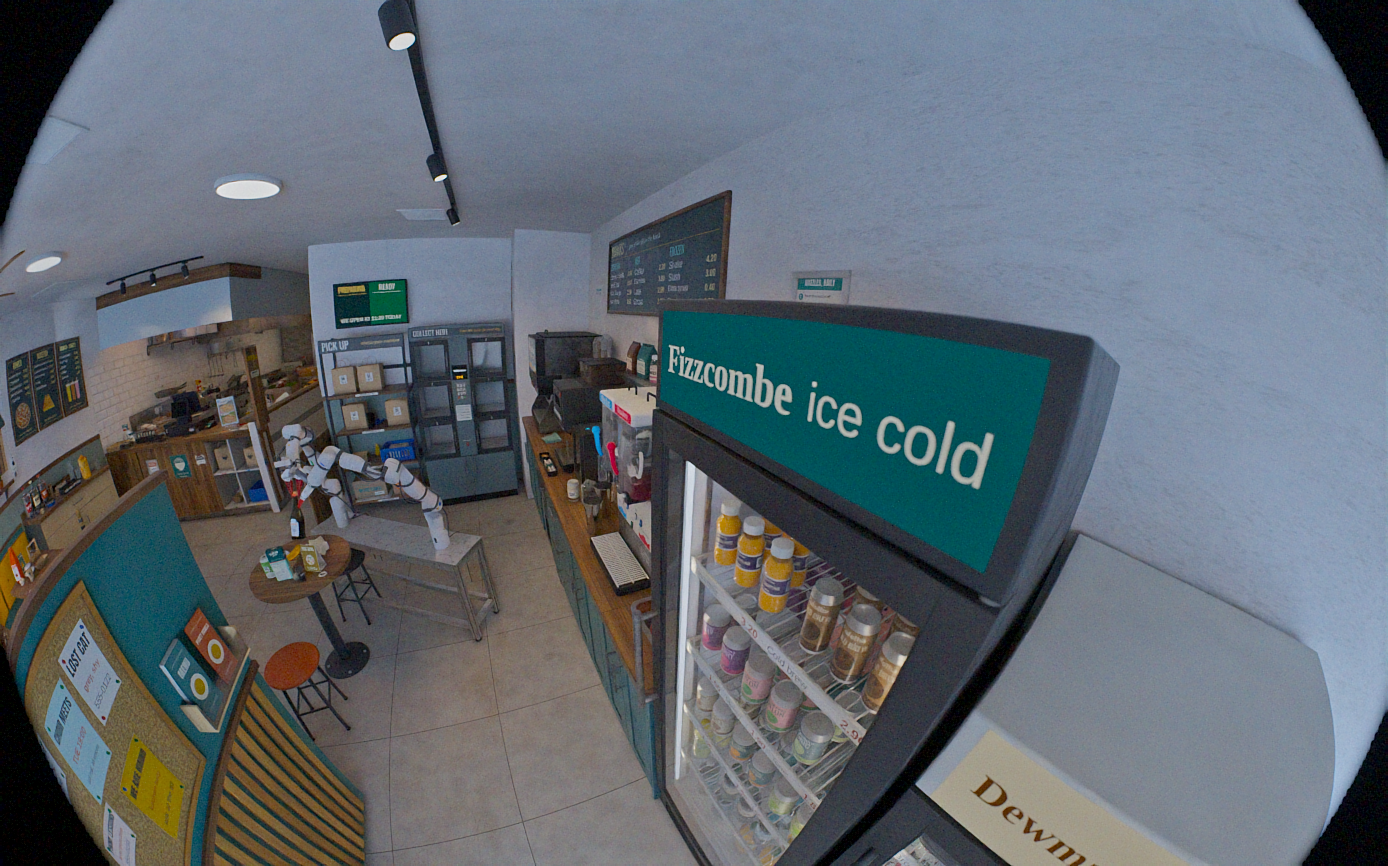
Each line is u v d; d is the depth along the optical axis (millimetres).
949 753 288
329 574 1359
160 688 264
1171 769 138
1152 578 408
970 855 237
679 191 1829
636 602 1358
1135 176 389
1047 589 647
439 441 3579
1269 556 244
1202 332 353
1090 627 343
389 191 1583
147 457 1682
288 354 5805
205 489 2203
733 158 1415
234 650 584
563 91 928
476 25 555
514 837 1017
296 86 513
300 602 1852
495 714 1566
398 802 992
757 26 634
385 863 723
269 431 2692
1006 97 549
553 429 3084
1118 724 209
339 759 1052
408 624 1987
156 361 2136
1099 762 182
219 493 2316
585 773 1363
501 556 2838
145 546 351
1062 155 498
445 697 1582
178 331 2374
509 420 3529
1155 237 393
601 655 1598
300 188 1190
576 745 1493
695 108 1067
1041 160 538
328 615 1488
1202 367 363
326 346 2481
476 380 3250
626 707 1339
